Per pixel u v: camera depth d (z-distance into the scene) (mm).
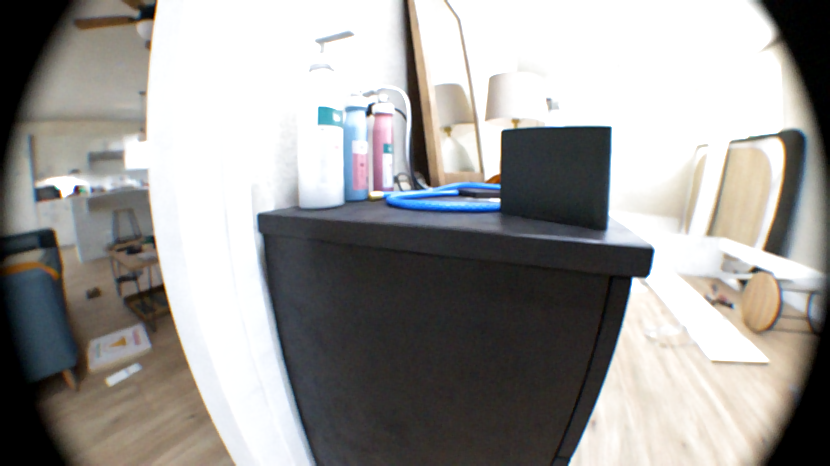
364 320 285
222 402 311
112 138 3804
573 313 197
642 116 3358
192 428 754
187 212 247
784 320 1093
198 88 233
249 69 279
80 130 3321
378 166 443
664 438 667
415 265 247
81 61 1654
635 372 1052
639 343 1268
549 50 2873
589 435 777
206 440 721
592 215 211
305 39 363
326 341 319
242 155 295
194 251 258
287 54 341
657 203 3513
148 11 1199
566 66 3285
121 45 1714
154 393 865
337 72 441
